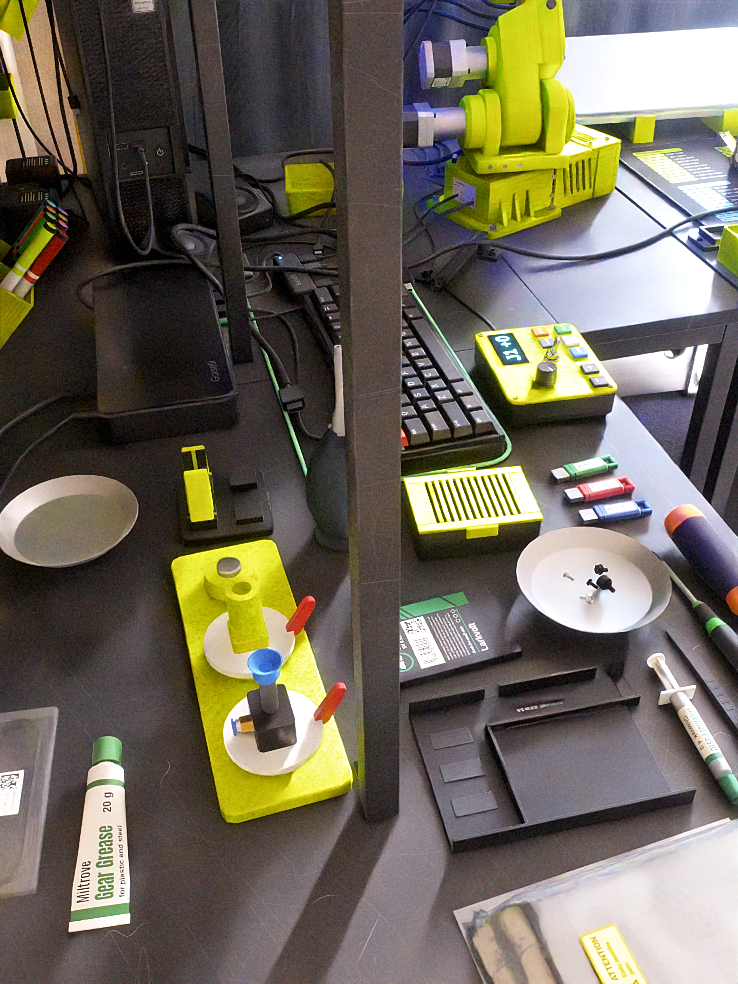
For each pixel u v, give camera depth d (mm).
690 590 708
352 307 355
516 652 655
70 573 733
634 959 469
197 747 608
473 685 643
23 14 1192
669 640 671
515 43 1128
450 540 728
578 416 873
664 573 689
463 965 500
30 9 1874
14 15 1873
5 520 751
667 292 1066
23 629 689
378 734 516
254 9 2260
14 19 1877
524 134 1145
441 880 536
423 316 979
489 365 899
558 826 555
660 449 842
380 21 297
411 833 559
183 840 558
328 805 574
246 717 572
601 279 1092
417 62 2439
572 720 616
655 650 664
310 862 546
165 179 1106
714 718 618
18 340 1009
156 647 674
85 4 977
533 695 633
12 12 1869
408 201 1274
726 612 690
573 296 1062
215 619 655
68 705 636
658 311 1033
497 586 715
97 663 663
